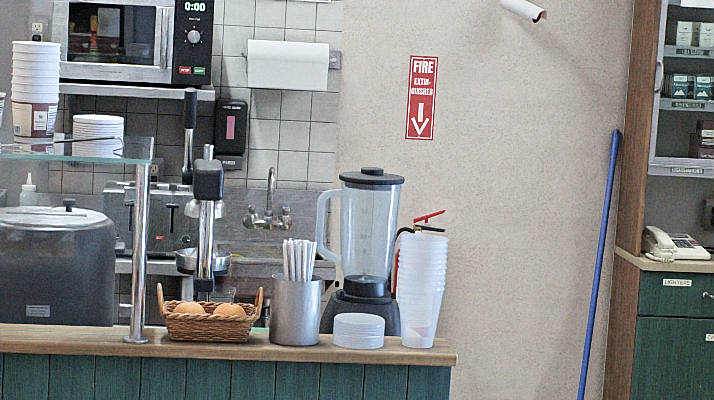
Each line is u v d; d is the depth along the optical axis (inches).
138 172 119.63
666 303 217.45
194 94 134.66
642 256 220.33
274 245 221.36
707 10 226.59
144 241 120.49
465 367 230.22
